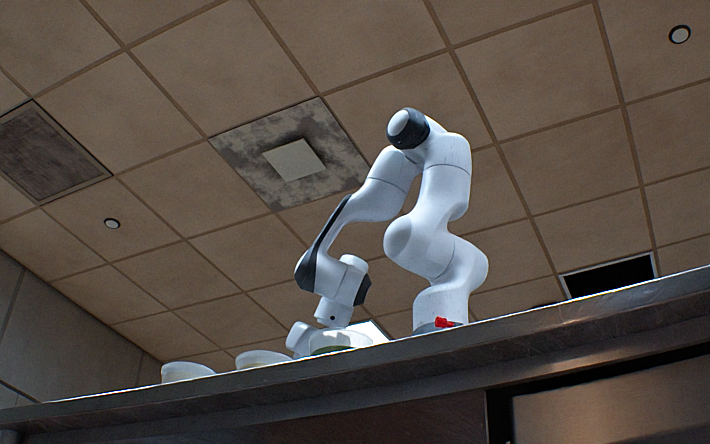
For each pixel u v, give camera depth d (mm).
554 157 3148
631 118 2920
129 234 3784
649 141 3026
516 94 2855
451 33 2626
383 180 1622
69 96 2961
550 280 3976
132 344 4861
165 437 1233
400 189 1626
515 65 2732
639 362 991
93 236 3818
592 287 4017
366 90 2882
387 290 4122
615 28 2547
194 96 2945
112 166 3330
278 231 3698
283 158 3218
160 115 3042
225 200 3507
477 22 2577
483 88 2840
